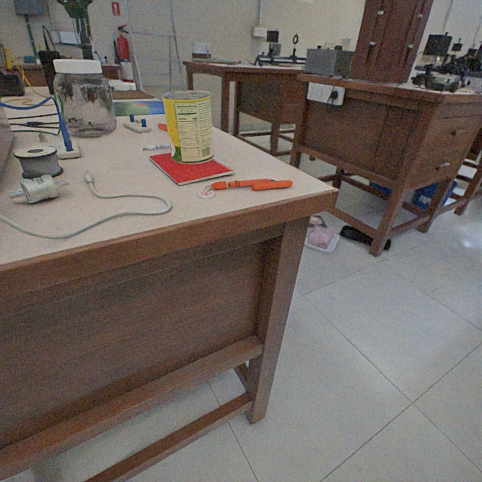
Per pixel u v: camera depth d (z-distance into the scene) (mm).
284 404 941
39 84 1246
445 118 1291
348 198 2359
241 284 536
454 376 1057
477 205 2402
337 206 2219
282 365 1060
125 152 525
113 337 441
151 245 312
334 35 4039
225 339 610
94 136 606
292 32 3705
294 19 3626
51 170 409
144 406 528
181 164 467
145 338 480
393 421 913
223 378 1005
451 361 1111
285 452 826
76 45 2689
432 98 1176
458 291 1462
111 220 320
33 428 456
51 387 429
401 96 1278
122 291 403
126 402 515
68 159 479
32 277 262
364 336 1191
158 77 3197
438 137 1340
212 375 597
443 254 1742
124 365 489
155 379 555
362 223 1711
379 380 1029
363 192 2486
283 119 2662
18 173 418
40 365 397
